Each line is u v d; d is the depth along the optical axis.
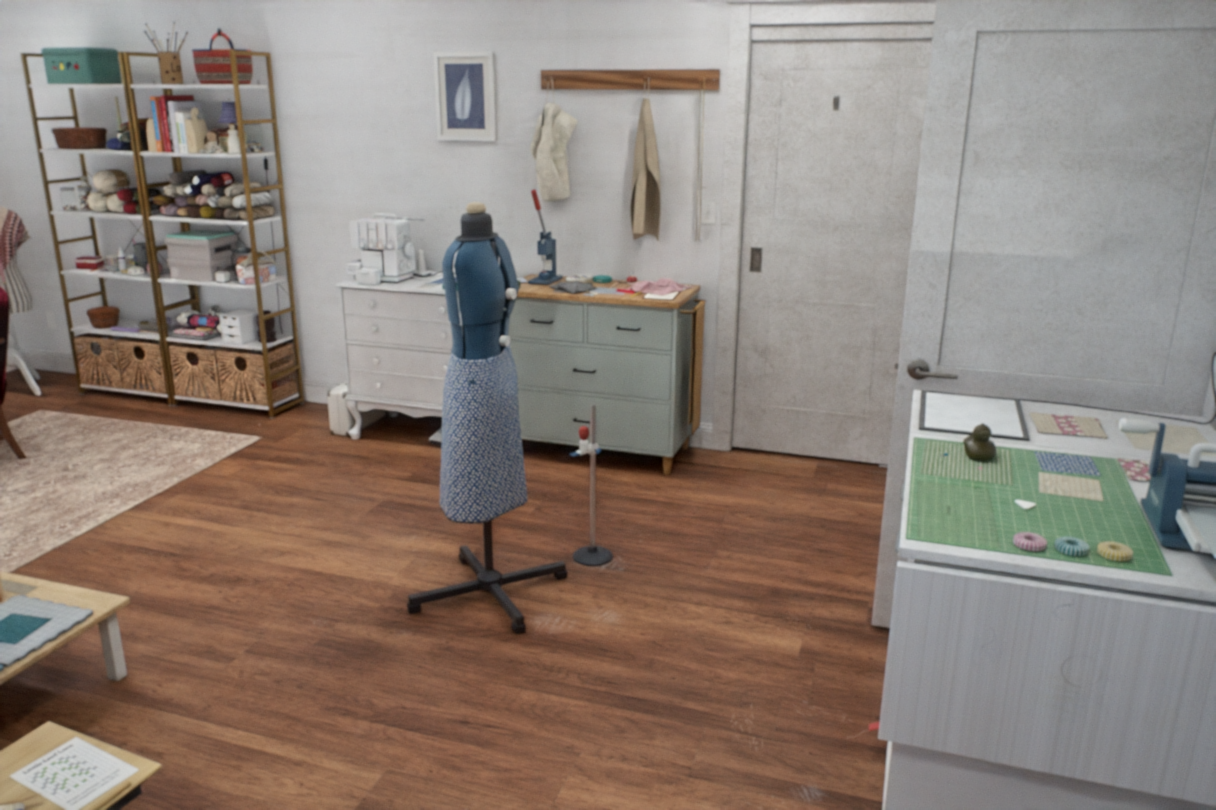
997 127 2.742
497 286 3.068
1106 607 1.755
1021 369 2.913
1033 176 2.749
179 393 5.550
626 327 4.445
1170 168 2.636
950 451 2.365
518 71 4.709
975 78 2.723
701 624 3.328
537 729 2.779
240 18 5.108
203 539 3.942
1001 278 2.856
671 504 4.291
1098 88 2.634
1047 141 2.712
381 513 4.189
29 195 5.926
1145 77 2.592
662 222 4.700
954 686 1.895
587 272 4.902
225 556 3.799
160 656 3.129
